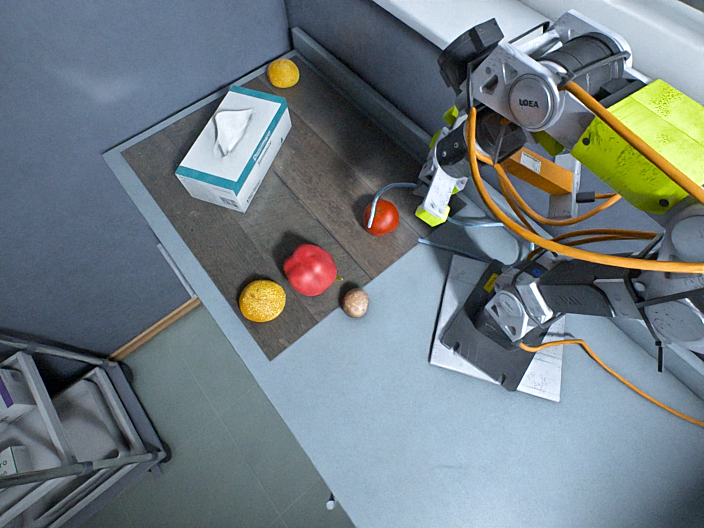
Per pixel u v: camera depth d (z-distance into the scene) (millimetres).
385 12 601
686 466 504
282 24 865
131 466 1120
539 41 305
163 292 1315
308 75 835
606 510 485
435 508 490
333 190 703
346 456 517
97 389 1209
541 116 277
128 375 1368
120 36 669
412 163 726
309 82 826
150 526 1201
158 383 1387
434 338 584
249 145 656
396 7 560
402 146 746
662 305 270
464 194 696
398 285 622
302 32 824
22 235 818
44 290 966
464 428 529
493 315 514
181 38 740
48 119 689
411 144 731
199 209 691
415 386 554
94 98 715
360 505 493
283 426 1318
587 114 257
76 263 971
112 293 1145
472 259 631
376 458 515
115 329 1287
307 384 558
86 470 852
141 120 808
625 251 514
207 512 1214
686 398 540
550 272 415
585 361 565
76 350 1229
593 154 265
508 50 275
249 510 1214
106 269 1056
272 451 1285
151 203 700
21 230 808
